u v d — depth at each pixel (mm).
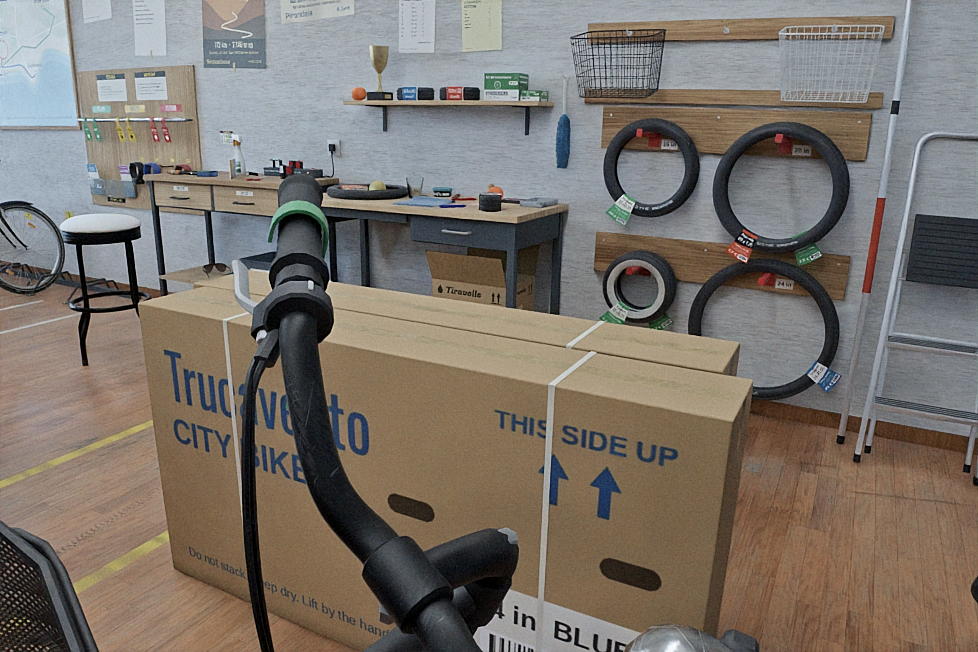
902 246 2573
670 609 1240
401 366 1387
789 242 2754
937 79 2498
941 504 2364
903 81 2551
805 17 2633
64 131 4924
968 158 2513
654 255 3084
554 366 1334
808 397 2996
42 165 5147
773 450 2761
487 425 1326
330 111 3794
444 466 1399
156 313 1705
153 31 4271
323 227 506
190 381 1707
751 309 3020
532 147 3306
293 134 3951
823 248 2825
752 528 2218
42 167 5153
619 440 1206
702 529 1174
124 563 1971
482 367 1322
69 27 4618
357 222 3892
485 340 1484
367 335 1502
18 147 5242
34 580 401
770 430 2944
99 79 4590
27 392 3175
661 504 1198
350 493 401
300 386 401
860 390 2890
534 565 1356
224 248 4434
